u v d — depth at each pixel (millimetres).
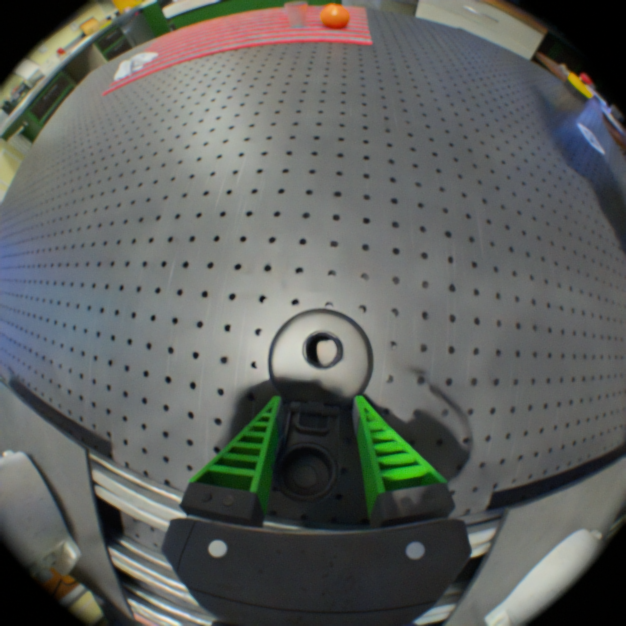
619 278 155
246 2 340
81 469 130
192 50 278
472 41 258
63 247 211
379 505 69
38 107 528
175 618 106
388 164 194
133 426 170
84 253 205
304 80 225
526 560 88
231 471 85
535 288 166
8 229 249
